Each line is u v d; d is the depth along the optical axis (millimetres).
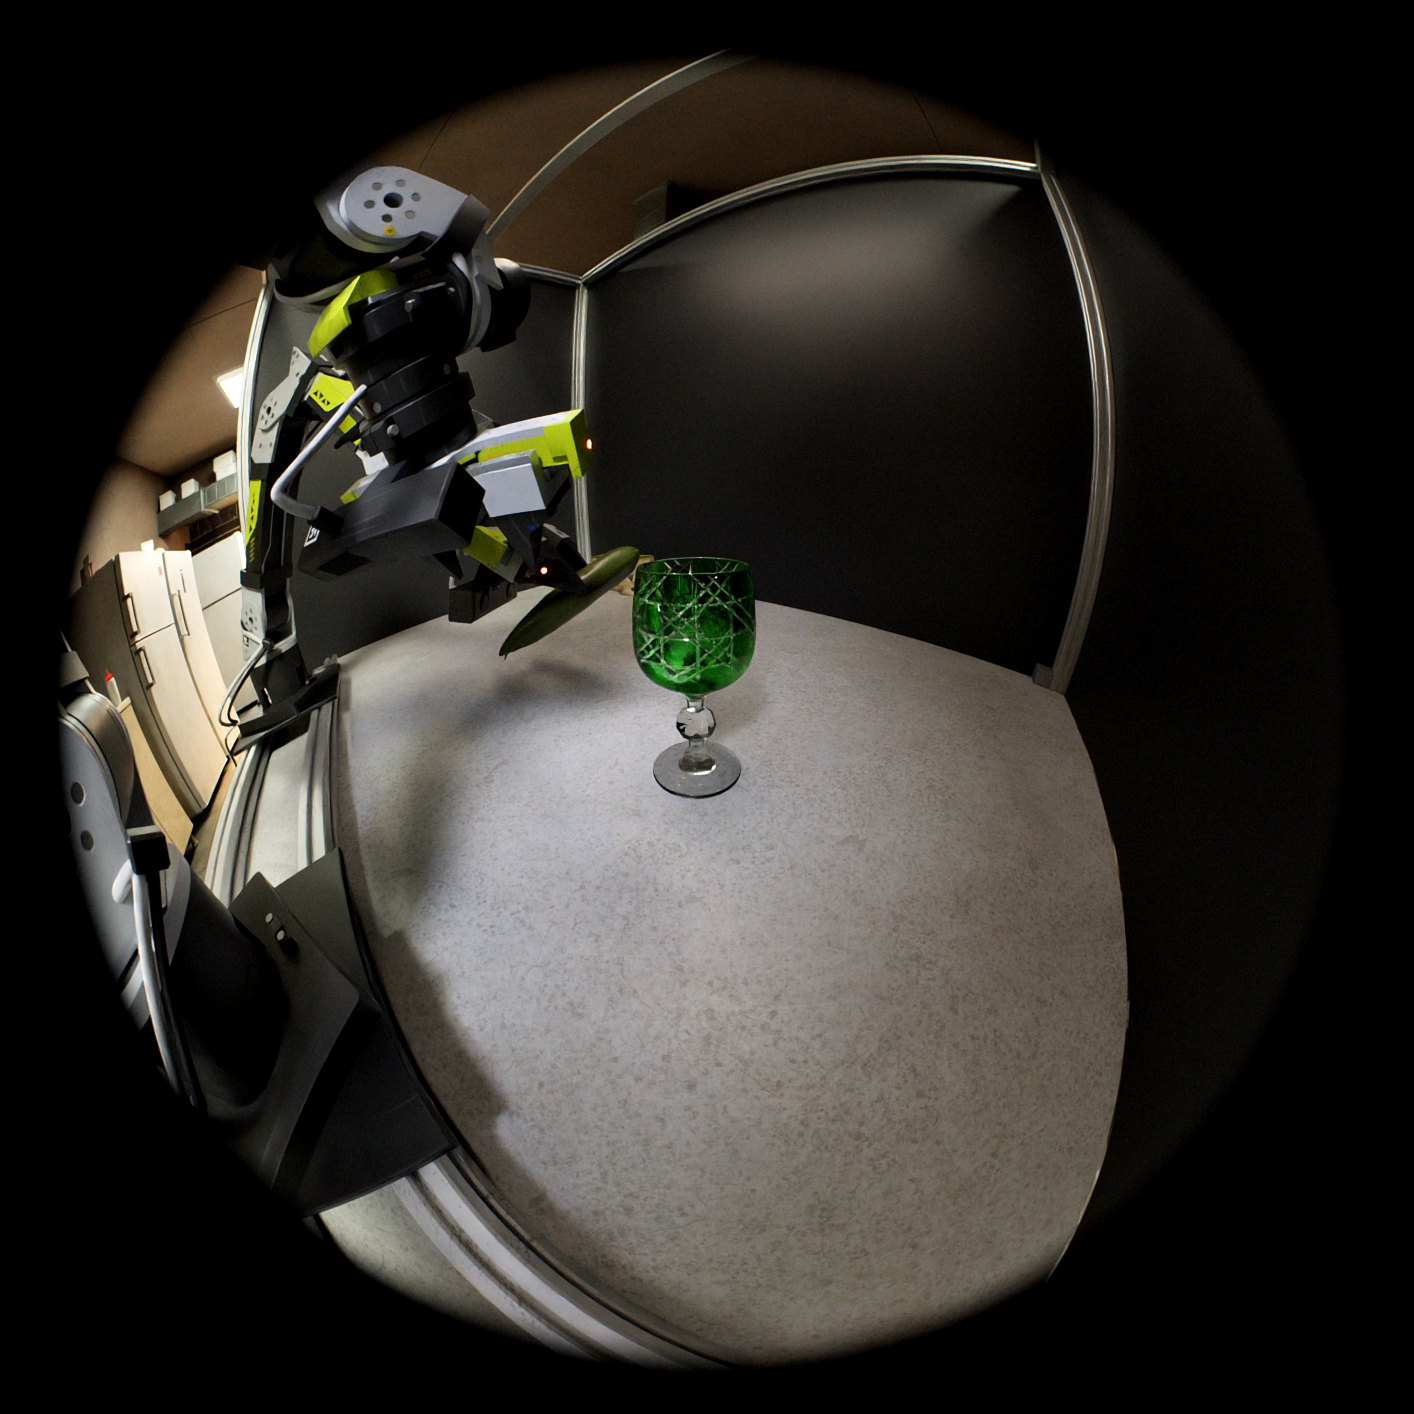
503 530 180
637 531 856
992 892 168
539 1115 79
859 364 399
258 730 234
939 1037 105
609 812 239
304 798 172
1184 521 102
